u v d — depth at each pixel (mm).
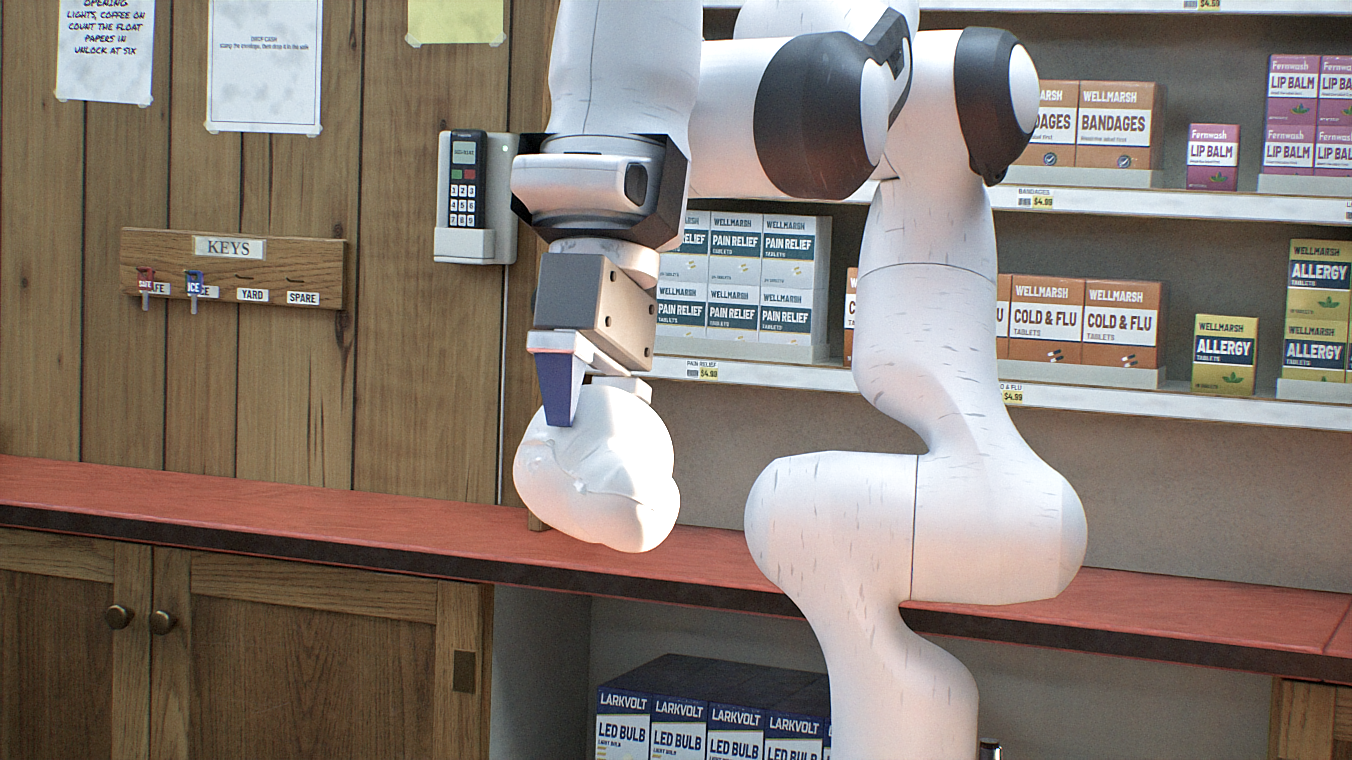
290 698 2748
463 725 2653
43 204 3216
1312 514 2566
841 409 2772
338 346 3049
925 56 1682
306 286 3040
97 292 3192
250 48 3063
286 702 2751
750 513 1690
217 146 3098
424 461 3012
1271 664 2270
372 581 2686
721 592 2493
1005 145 1682
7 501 2860
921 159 1703
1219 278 2586
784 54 1321
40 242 3223
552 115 1291
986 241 1745
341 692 2720
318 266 3031
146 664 2820
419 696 2679
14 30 3213
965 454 1664
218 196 3104
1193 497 2616
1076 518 1658
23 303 3243
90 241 3190
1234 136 2434
